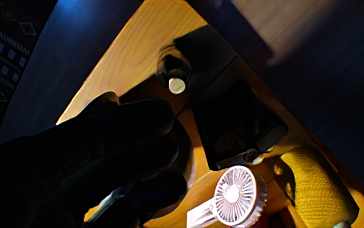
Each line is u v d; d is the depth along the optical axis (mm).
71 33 880
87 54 940
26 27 831
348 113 1318
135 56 269
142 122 61
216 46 274
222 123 260
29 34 849
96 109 65
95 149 59
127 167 75
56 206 57
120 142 64
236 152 216
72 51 923
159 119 61
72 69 968
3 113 1038
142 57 271
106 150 64
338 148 1501
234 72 297
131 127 61
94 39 908
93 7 836
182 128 251
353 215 274
